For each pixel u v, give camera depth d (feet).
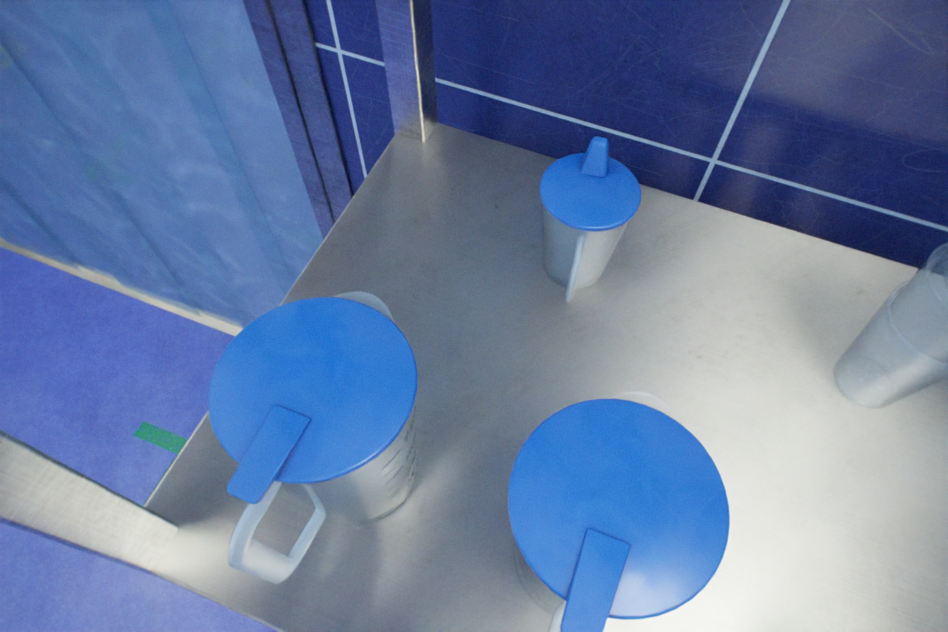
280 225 7.494
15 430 6.134
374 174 2.042
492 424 1.627
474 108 2.470
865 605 1.436
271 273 7.149
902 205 2.120
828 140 2.025
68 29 9.133
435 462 1.571
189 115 8.352
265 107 8.476
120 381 6.428
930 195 2.051
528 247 1.915
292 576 1.428
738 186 2.307
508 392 1.673
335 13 2.340
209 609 5.403
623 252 1.918
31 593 5.418
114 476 5.944
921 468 1.604
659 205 2.016
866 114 1.908
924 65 1.735
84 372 6.464
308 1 2.340
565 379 1.698
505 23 2.110
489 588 1.429
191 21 9.319
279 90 2.747
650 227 1.970
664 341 1.767
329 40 2.459
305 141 2.977
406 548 1.466
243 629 5.334
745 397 1.688
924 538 1.516
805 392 1.702
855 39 1.745
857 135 1.974
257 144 8.134
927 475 1.596
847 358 1.758
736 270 1.898
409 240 1.914
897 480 1.587
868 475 1.591
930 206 2.084
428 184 2.028
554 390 1.681
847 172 2.094
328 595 1.411
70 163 7.865
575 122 2.342
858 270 1.913
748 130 2.102
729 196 2.361
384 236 1.918
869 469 1.599
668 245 1.937
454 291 1.827
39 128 8.143
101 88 8.550
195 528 1.473
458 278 1.850
